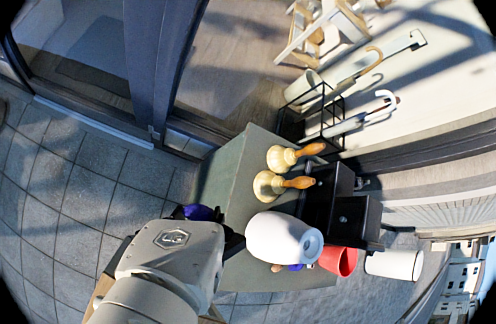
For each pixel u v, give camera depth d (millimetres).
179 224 200
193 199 848
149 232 180
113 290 88
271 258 340
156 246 156
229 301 1029
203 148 882
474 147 260
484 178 249
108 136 888
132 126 809
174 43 286
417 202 625
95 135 850
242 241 205
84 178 785
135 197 915
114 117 750
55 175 689
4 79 400
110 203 839
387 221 1826
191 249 157
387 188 563
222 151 673
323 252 503
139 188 935
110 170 870
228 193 443
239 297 1066
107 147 879
